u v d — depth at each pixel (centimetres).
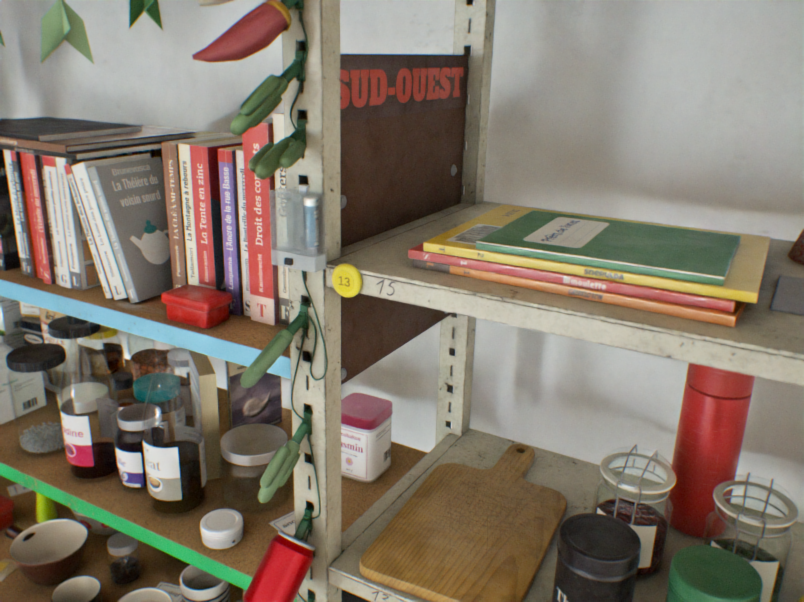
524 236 72.8
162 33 154.1
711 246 70.8
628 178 115.2
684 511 93.6
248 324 90.4
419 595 82.2
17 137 99.6
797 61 99.8
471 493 99.2
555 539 92.9
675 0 105.1
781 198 105.4
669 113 109.6
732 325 59.9
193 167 90.7
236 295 92.4
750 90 103.6
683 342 59.1
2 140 101.0
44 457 120.9
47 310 142.2
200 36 149.3
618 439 128.2
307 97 70.2
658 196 113.7
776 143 103.8
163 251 100.1
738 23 102.0
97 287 102.4
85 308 96.7
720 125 106.7
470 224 80.7
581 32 112.6
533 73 118.0
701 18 104.1
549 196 122.3
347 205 80.4
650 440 125.3
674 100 108.8
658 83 109.2
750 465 118.1
